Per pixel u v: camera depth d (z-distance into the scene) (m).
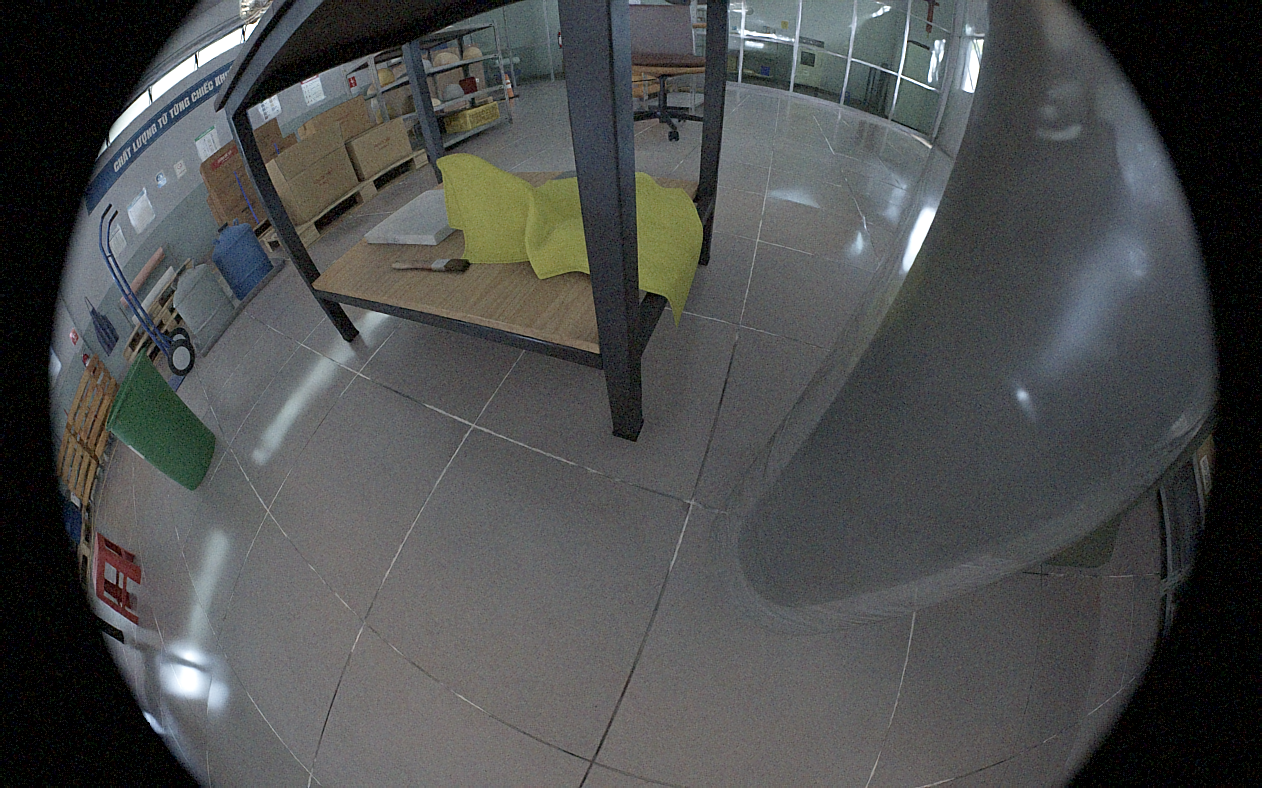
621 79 0.195
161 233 1.348
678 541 0.497
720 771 0.283
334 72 3.062
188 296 0.712
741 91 3.996
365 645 0.372
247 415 0.656
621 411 0.537
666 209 0.637
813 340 0.733
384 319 0.844
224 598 0.337
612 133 0.222
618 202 0.270
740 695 0.354
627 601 0.446
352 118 1.453
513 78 5.399
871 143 2.304
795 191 1.275
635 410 0.537
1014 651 0.270
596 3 0.139
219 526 0.442
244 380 0.747
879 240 1.047
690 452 0.585
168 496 0.444
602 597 0.450
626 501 0.538
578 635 0.416
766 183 1.314
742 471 0.559
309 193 1.218
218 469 0.539
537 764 0.293
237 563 0.401
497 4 0.450
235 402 0.689
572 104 0.209
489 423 0.630
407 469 0.572
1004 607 0.333
